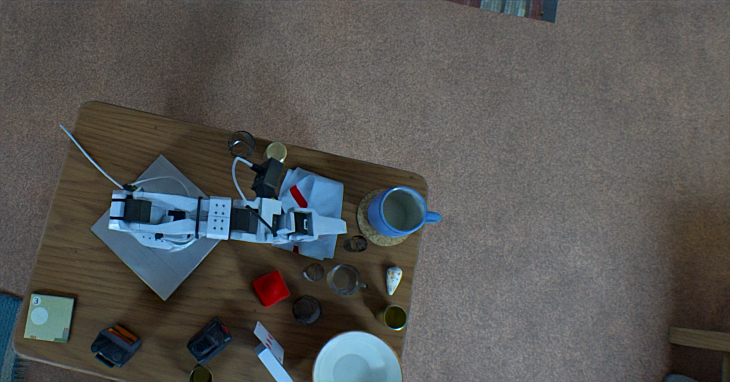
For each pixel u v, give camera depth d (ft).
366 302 3.476
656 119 5.483
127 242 3.475
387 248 3.540
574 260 5.218
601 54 5.606
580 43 5.627
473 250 5.228
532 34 5.641
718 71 5.582
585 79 5.555
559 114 5.484
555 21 5.670
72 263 3.507
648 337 5.092
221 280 3.495
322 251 3.498
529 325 5.104
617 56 5.604
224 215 2.692
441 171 5.367
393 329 3.262
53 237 3.536
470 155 5.399
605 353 5.063
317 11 5.669
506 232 5.262
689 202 5.330
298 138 5.417
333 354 3.371
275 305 3.469
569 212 5.303
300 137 5.419
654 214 5.306
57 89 5.491
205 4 5.673
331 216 3.525
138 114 3.693
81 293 3.473
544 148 5.418
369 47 5.600
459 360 5.041
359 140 5.418
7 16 5.631
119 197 2.741
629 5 5.709
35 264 3.505
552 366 5.038
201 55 5.570
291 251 3.532
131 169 3.623
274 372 3.110
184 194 3.535
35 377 4.984
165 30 5.617
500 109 5.489
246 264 3.514
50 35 5.596
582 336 5.089
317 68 5.554
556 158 5.401
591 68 5.577
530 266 5.204
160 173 3.559
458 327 5.095
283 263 3.517
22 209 5.265
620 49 5.618
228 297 3.475
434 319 5.107
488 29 5.647
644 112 5.495
